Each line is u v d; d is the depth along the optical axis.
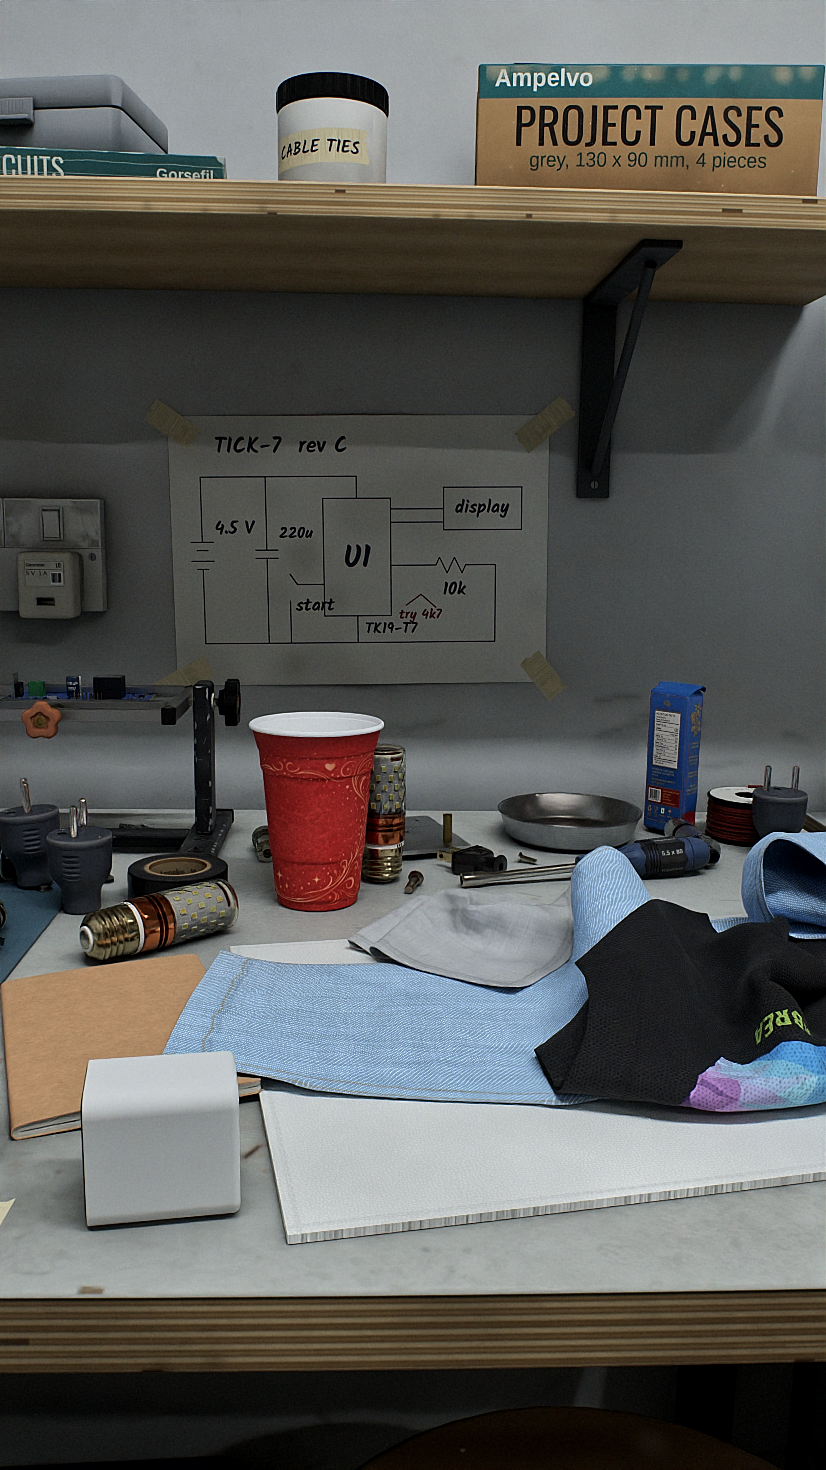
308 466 0.898
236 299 0.876
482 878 0.729
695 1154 0.412
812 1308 0.348
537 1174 0.398
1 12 0.834
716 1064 0.452
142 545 0.906
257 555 0.910
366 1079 0.459
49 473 0.894
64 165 0.681
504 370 0.893
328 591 0.916
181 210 0.658
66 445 0.890
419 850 0.787
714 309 0.890
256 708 0.933
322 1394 1.048
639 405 0.901
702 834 0.792
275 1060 0.465
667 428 0.905
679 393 0.901
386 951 0.585
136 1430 1.048
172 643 0.921
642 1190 0.389
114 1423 1.046
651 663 0.938
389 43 0.847
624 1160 0.408
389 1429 1.058
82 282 0.846
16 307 0.871
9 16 0.834
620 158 0.701
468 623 0.925
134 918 0.595
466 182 0.867
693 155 0.699
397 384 0.892
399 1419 1.056
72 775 0.937
